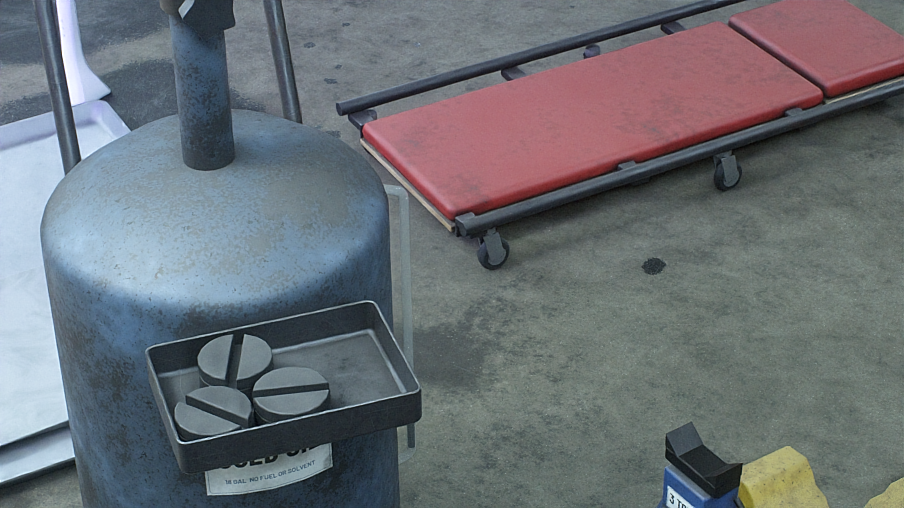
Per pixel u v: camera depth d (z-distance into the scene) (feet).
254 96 11.261
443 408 8.815
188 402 5.960
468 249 9.896
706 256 9.814
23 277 9.620
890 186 10.352
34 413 8.708
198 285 6.229
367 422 5.935
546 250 9.879
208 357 6.105
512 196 9.782
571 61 11.566
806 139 10.774
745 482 7.807
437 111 10.427
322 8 12.198
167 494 6.670
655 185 10.387
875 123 10.916
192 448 5.756
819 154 10.638
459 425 8.711
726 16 12.041
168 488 6.651
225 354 6.117
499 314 9.419
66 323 6.539
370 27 11.969
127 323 6.291
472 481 8.388
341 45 11.775
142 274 6.263
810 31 11.106
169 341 6.283
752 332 9.266
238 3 12.278
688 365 9.057
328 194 6.527
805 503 7.850
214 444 5.777
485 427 8.696
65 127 6.943
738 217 10.114
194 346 6.200
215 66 6.333
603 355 9.132
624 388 8.919
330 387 6.157
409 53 11.676
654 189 10.354
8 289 9.534
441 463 8.492
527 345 9.206
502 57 10.865
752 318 9.362
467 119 10.351
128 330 6.306
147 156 6.639
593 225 10.068
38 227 10.116
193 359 6.226
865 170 10.492
